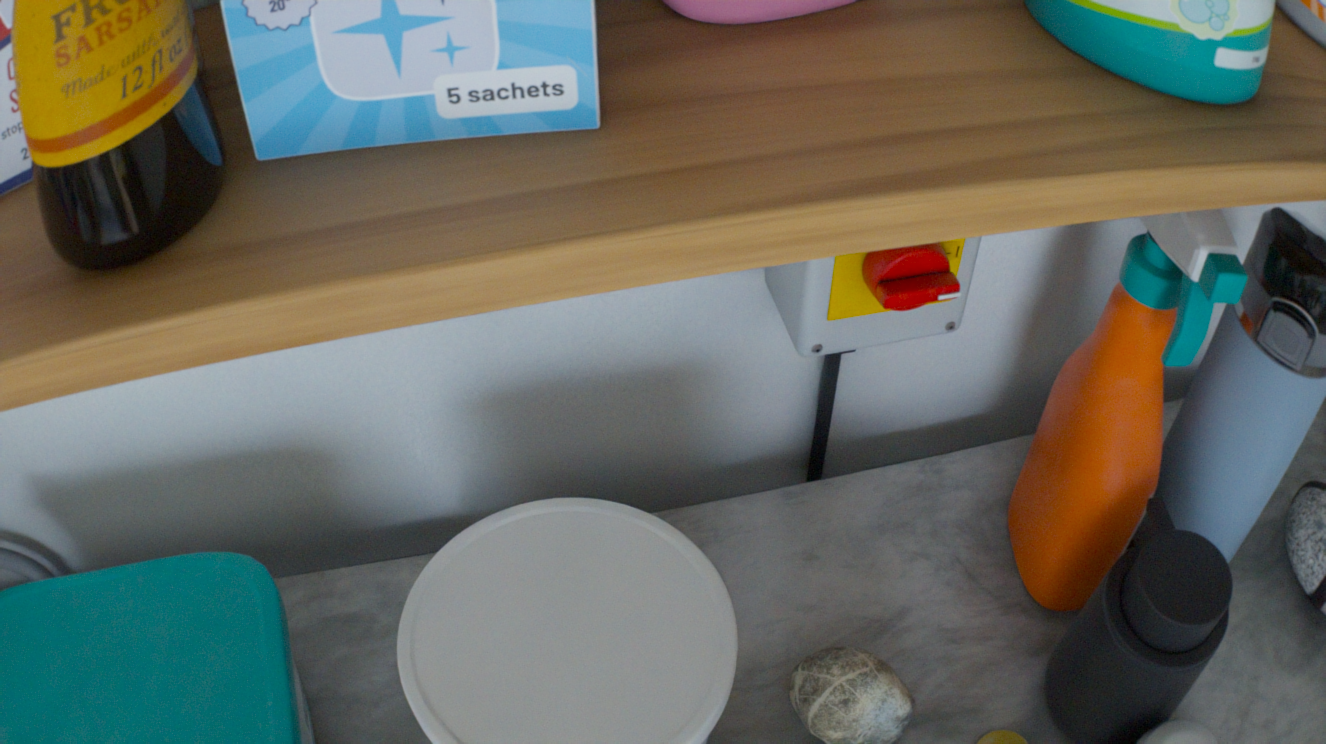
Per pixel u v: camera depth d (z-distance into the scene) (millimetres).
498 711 414
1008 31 329
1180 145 285
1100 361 485
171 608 460
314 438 563
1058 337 648
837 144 278
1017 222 278
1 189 283
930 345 624
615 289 264
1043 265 594
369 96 269
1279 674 522
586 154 276
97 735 406
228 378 516
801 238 266
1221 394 471
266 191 270
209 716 421
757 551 607
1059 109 295
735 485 681
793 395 628
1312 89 331
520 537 473
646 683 423
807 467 685
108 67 208
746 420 635
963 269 490
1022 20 336
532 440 605
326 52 257
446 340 534
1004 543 605
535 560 465
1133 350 466
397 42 258
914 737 522
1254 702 512
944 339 623
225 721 420
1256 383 444
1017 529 589
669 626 441
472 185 268
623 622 443
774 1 320
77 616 452
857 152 276
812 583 591
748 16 321
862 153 276
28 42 189
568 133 283
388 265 247
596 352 565
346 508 612
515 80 270
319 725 528
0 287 250
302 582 592
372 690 545
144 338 238
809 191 264
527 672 427
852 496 632
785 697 542
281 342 251
